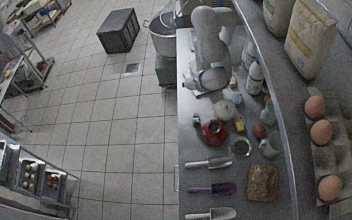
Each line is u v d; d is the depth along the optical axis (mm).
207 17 579
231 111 907
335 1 403
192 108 1029
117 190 1754
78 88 2526
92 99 2374
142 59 2584
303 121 319
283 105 344
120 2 3711
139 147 1952
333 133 288
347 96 323
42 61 2914
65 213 1670
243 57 1159
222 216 736
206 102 1034
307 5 270
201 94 1050
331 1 427
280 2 352
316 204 222
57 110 2396
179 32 1368
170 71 1970
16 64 2029
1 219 416
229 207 742
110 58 2718
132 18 2662
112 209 1660
